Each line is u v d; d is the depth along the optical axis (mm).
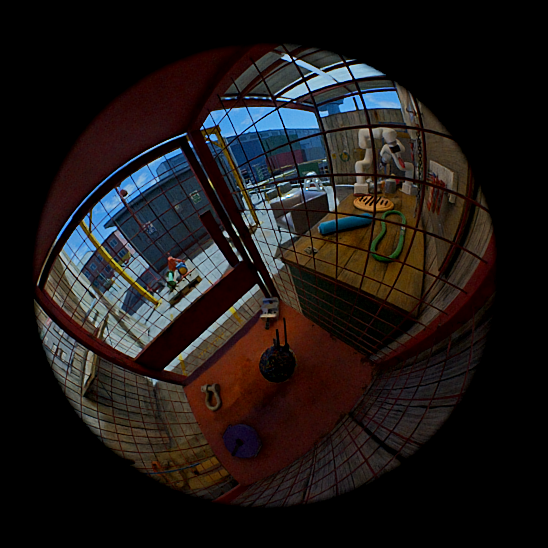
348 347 377
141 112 60
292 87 1155
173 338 420
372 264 429
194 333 476
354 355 351
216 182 310
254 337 530
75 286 759
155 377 369
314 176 143
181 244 4248
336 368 347
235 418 316
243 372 437
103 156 79
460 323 58
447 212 133
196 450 362
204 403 374
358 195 868
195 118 158
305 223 1805
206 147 249
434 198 150
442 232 168
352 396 267
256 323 576
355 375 308
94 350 189
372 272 407
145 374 336
